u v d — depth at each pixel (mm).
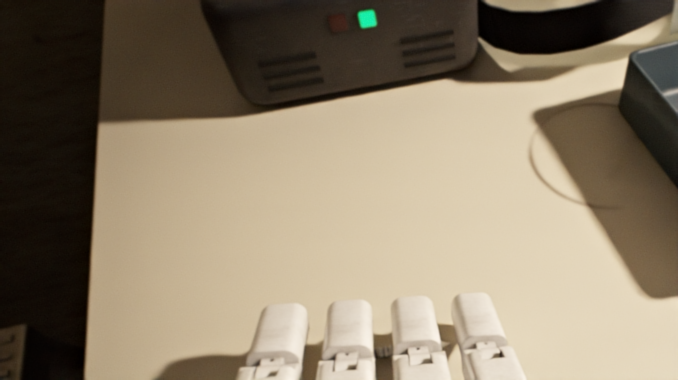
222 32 221
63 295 621
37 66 428
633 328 202
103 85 263
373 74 254
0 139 464
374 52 245
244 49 227
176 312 201
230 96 261
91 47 429
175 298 204
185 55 276
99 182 232
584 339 200
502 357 161
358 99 262
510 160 244
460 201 231
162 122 251
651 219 229
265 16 220
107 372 189
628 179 240
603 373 193
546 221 227
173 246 216
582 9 244
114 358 191
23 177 496
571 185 237
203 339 196
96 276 208
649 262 218
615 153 248
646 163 245
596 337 200
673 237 224
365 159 242
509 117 258
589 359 196
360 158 243
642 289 211
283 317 170
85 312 652
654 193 236
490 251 219
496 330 171
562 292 210
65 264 587
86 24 416
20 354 302
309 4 221
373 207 229
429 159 243
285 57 235
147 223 222
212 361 192
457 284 210
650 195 236
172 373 189
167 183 233
